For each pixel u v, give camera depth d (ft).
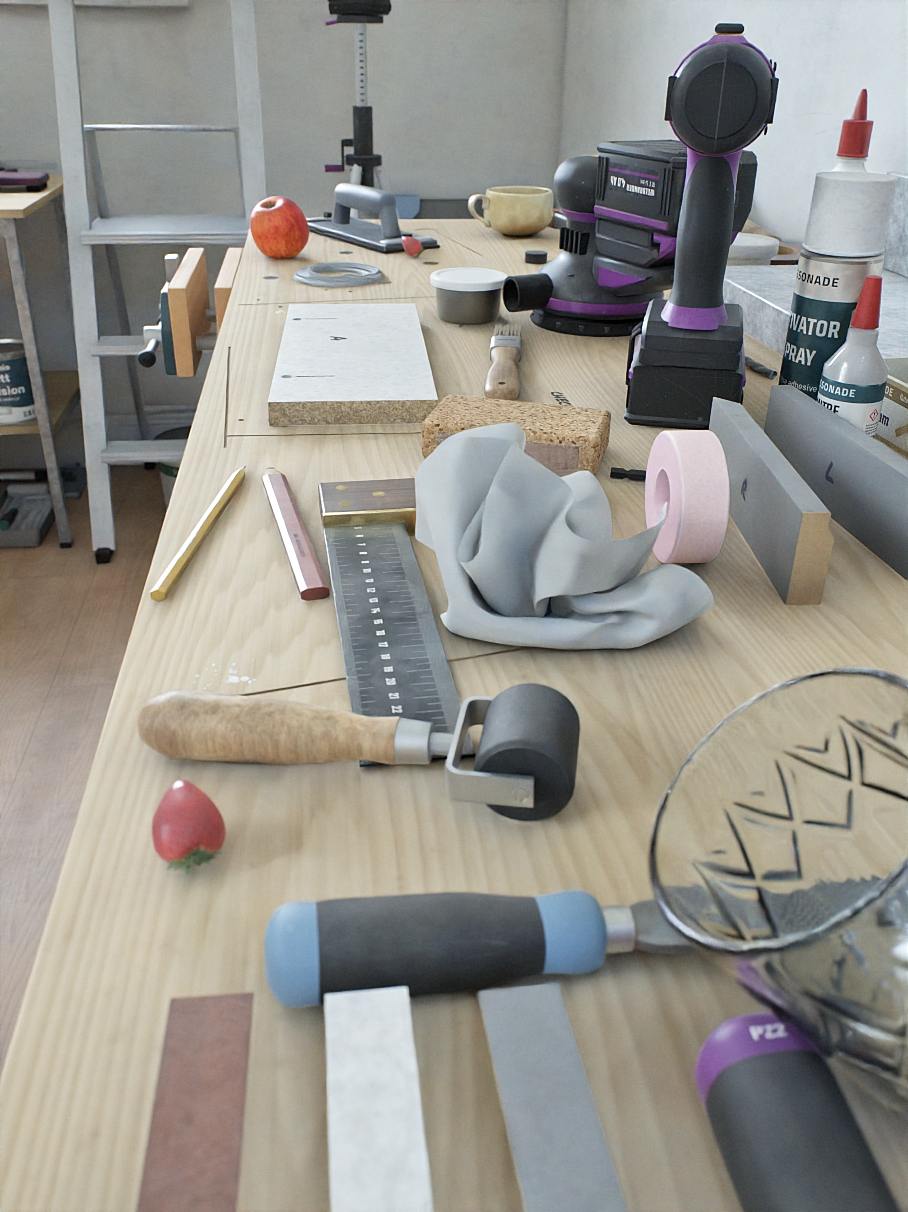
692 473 1.694
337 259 4.229
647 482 1.888
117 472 9.748
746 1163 0.780
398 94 8.731
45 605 7.492
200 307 4.180
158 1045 0.951
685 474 1.693
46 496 8.784
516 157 9.075
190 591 1.719
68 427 9.685
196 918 1.087
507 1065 0.858
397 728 1.254
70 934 1.066
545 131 9.002
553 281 3.205
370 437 2.381
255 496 2.072
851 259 2.175
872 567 1.828
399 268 4.084
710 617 1.664
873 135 3.984
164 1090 0.834
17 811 5.523
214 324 9.447
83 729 6.175
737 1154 0.792
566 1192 0.764
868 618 1.667
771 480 1.771
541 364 2.924
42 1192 0.830
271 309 3.459
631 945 1.018
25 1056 0.939
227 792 1.267
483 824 1.222
